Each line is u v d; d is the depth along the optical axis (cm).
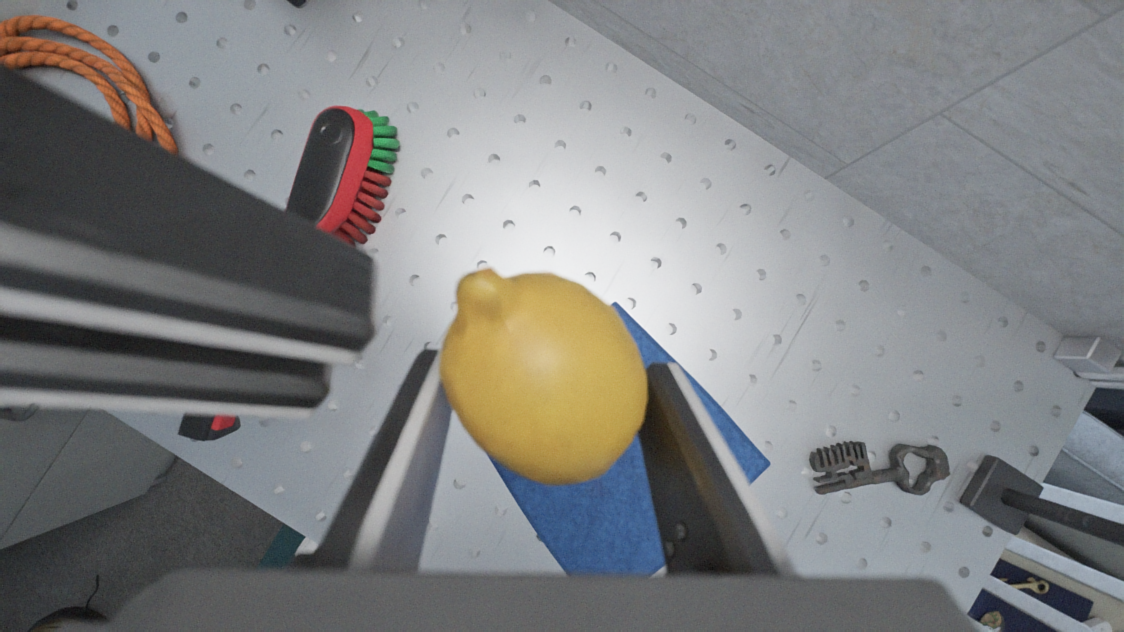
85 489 84.5
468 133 38.9
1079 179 26.8
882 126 31.5
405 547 6.8
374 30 38.9
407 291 38.4
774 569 5.6
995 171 29.6
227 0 38.5
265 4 38.6
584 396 7.3
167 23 38.3
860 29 26.3
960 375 39.7
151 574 108.9
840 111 32.4
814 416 39.2
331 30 38.8
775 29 29.5
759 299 39.3
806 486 39.0
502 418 7.3
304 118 38.5
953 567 39.2
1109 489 55.4
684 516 7.5
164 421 37.4
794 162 39.8
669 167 39.4
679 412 8.6
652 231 39.2
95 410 75.9
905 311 40.0
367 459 6.6
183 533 109.4
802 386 39.2
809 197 40.5
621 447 8.6
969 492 38.9
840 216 39.8
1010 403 39.8
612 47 39.5
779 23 28.9
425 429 7.7
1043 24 21.2
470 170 38.8
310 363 6.4
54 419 69.7
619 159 39.3
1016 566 60.2
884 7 24.5
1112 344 37.6
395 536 6.2
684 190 39.4
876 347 40.4
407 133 38.7
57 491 78.6
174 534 109.3
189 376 5.1
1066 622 44.2
